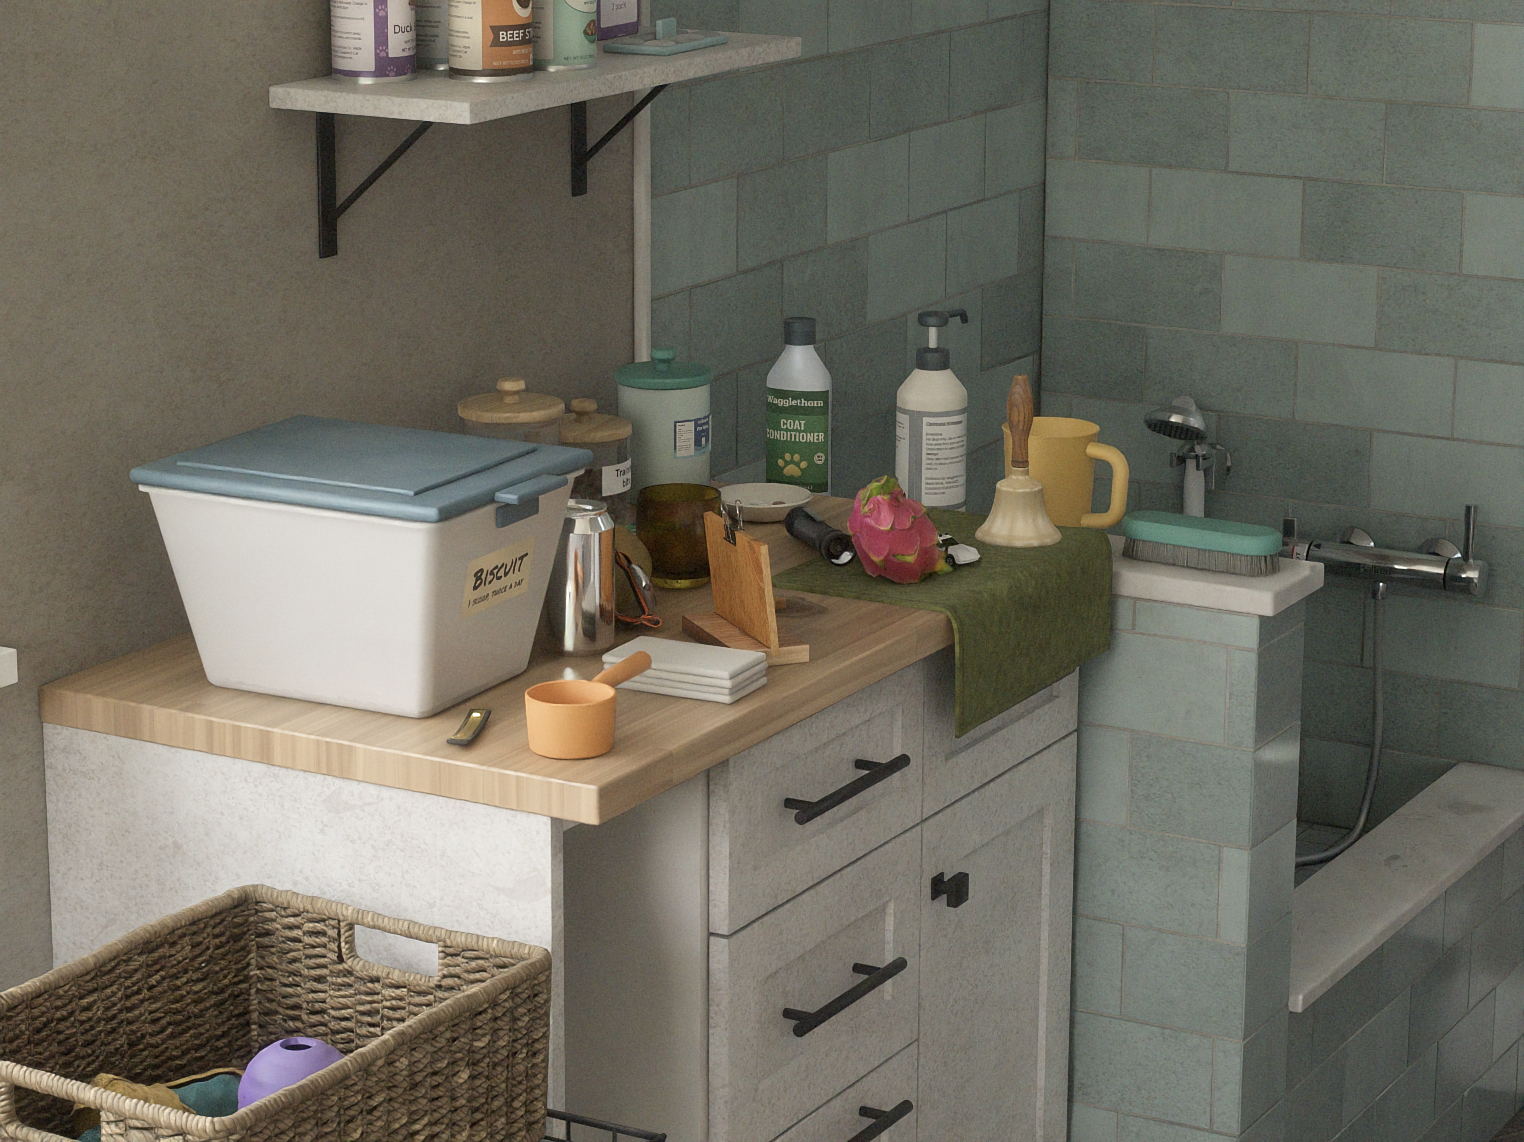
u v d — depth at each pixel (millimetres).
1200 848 3699
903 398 3824
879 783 3366
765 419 4147
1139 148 4630
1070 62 4651
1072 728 3708
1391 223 4490
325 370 3429
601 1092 3222
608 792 2884
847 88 4216
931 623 3342
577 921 3196
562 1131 2979
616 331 3866
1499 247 4431
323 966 2935
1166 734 3691
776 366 3877
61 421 3113
